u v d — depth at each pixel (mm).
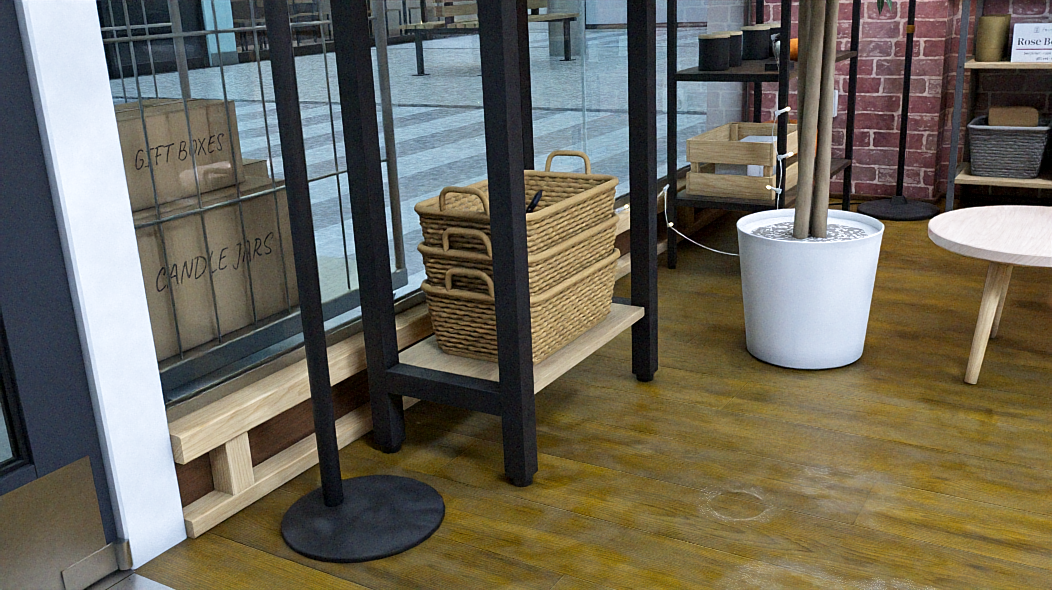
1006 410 1774
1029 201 3251
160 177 1750
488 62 1390
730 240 2986
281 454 1674
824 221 1988
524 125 1957
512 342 1508
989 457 1610
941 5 3127
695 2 14844
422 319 1902
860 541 1393
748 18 3432
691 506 1506
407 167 4459
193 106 1807
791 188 2709
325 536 1452
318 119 6290
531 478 1594
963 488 1519
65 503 1318
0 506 1239
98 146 1281
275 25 1314
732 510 1489
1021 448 1634
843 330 1959
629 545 1410
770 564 1349
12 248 1213
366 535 1448
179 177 1788
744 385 1936
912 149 3294
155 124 1728
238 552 1441
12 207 1207
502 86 1389
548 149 4753
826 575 1319
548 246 1630
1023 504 1467
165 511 1446
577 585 1323
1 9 1167
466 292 1637
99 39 1264
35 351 1256
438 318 1700
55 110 1224
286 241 1969
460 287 1662
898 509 1469
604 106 6242
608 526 1462
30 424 1262
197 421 1478
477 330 1666
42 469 1284
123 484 1377
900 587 1286
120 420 1360
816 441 1693
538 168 4283
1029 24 2879
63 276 1277
